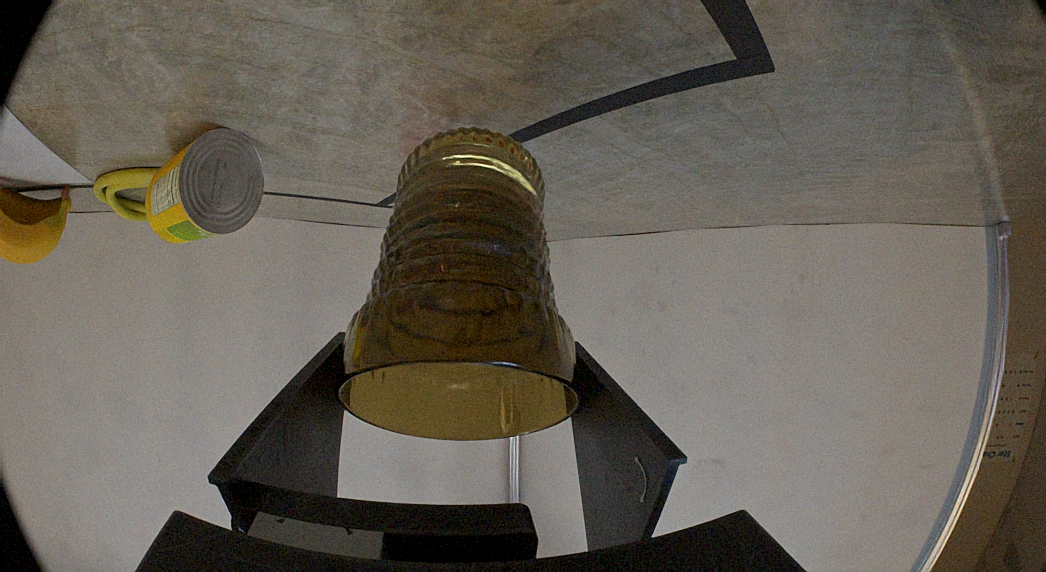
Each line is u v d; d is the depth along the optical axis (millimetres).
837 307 378
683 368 548
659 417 581
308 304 518
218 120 142
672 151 237
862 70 92
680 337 555
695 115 178
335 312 556
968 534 360
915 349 288
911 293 294
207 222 155
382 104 172
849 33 74
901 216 273
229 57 91
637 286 630
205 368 381
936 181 158
